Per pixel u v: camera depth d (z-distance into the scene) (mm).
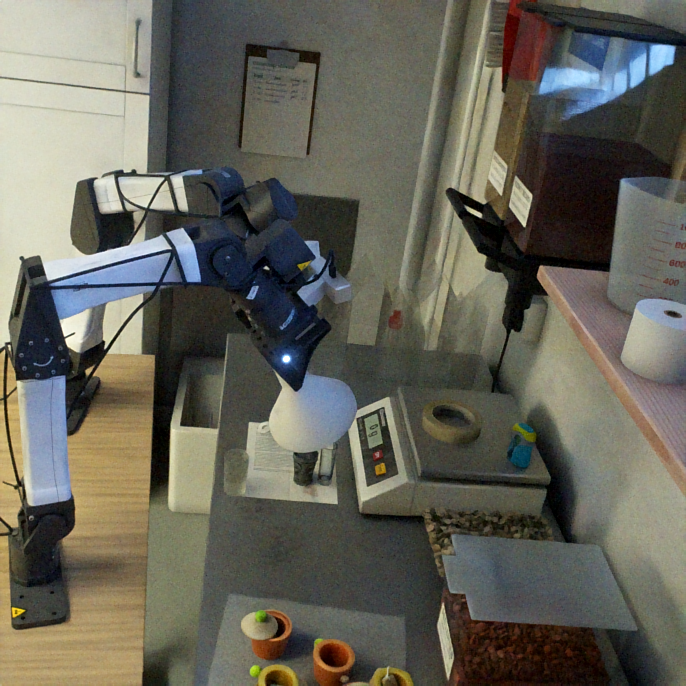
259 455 1629
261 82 2725
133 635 1177
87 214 1405
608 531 1411
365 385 1917
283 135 2803
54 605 1193
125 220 1466
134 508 1411
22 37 2161
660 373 919
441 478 1496
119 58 2198
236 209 1355
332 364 1983
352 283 3060
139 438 1585
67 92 2222
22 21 2144
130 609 1218
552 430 1691
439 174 2882
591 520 1479
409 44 2709
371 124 2813
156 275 1087
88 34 2168
